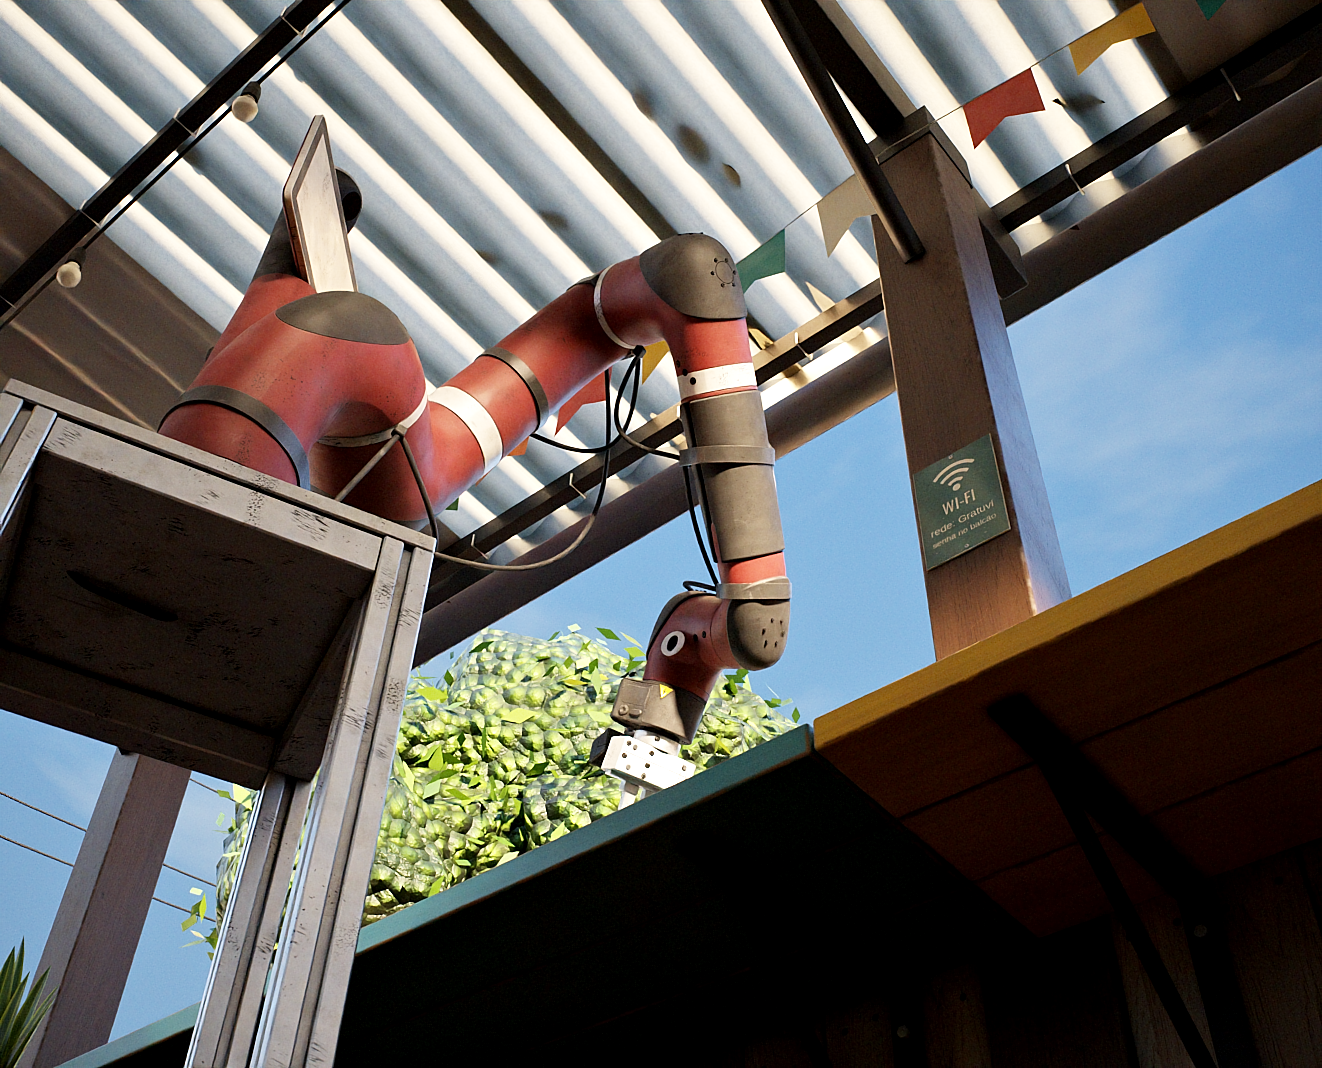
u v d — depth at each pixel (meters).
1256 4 2.564
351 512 1.064
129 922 2.976
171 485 1.002
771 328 3.121
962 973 1.441
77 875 3.041
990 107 2.328
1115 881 1.135
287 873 1.162
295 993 0.804
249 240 3.084
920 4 2.610
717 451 1.558
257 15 2.702
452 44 2.754
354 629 1.038
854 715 1.181
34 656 1.184
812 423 3.273
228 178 2.948
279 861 1.165
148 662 1.183
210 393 1.202
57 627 1.156
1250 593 1.039
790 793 1.233
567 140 2.847
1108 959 1.330
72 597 1.130
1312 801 1.215
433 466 1.457
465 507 3.572
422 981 1.493
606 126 2.837
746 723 8.145
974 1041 1.386
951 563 1.790
